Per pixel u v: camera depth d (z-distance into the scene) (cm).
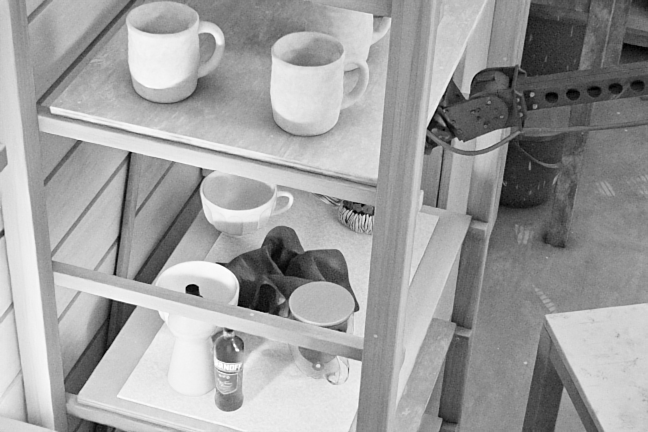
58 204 182.5
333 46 156.3
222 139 156.1
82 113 159.1
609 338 205.2
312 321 184.8
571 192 334.6
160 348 197.3
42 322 175.6
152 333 200.3
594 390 196.3
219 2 181.3
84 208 191.3
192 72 160.1
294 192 228.6
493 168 220.4
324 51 157.6
